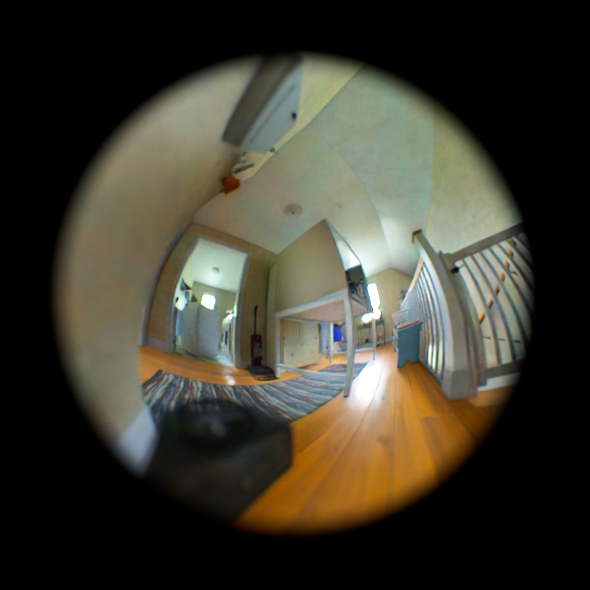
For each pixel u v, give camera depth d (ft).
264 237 6.891
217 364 3.895
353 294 2.615
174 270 3.142
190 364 2.329
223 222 5.035
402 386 0.778
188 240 3.854
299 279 4.110
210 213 3.997
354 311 4.818
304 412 1.259
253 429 0.247
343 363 5.271
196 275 10.215
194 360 2.967
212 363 3.746
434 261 0.560
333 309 4.243
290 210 4.685
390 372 1.824
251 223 5.643
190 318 4.308
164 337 2.002
